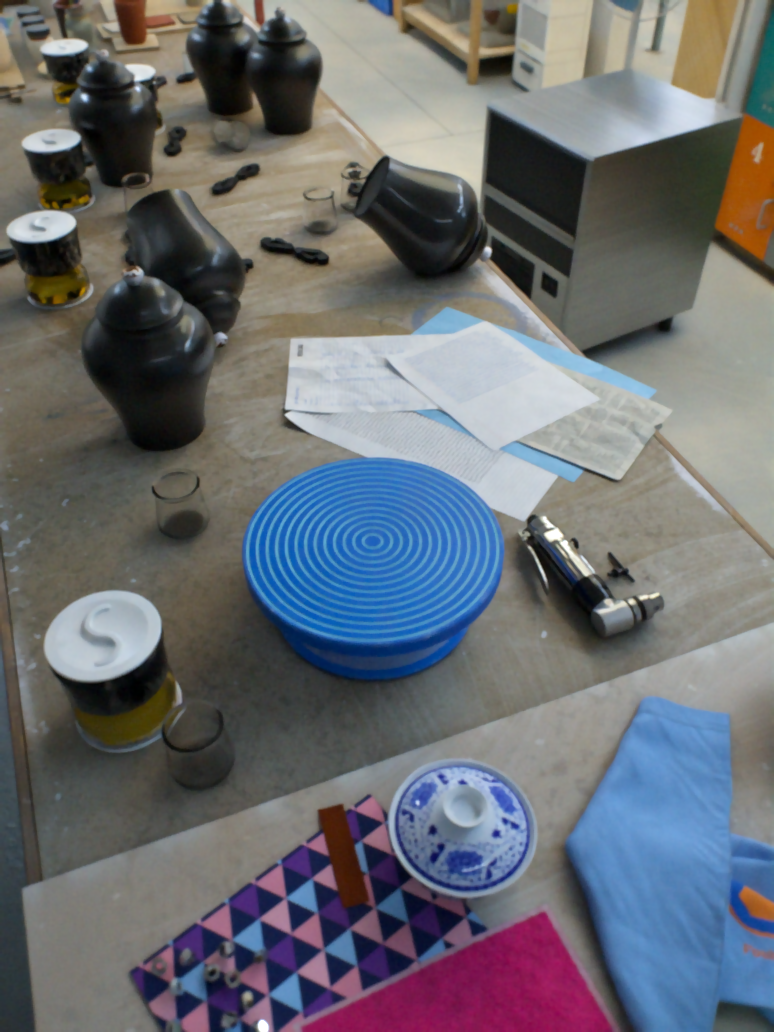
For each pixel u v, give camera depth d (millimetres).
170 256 1396
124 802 907
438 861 769
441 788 813
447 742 933
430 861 771
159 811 900
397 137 4447
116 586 1117
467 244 1588
